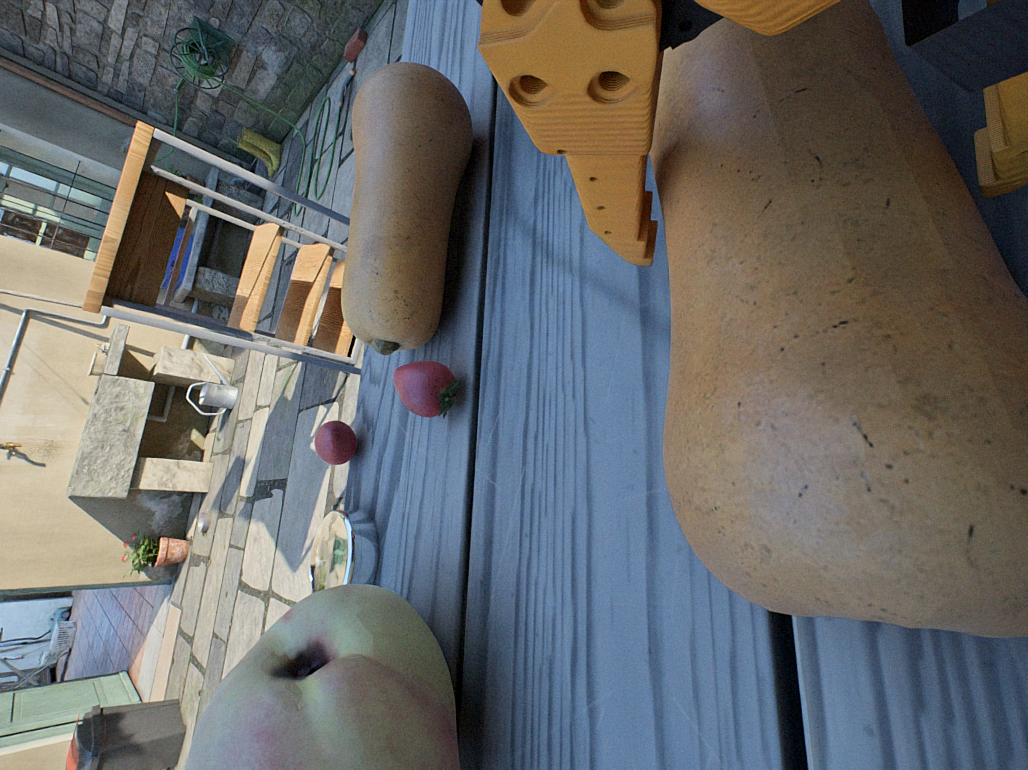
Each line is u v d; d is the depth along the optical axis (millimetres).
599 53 52
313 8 3236
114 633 5203
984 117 100
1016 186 81
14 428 3352
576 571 147
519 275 198
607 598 138
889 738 90
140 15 3347
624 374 150
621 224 107
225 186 4260
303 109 4094
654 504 134
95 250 4105
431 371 197
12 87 3640
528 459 172
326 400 2429
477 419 204
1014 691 80
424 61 318
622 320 155
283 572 2350
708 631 117
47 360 3527
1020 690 80
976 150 83
